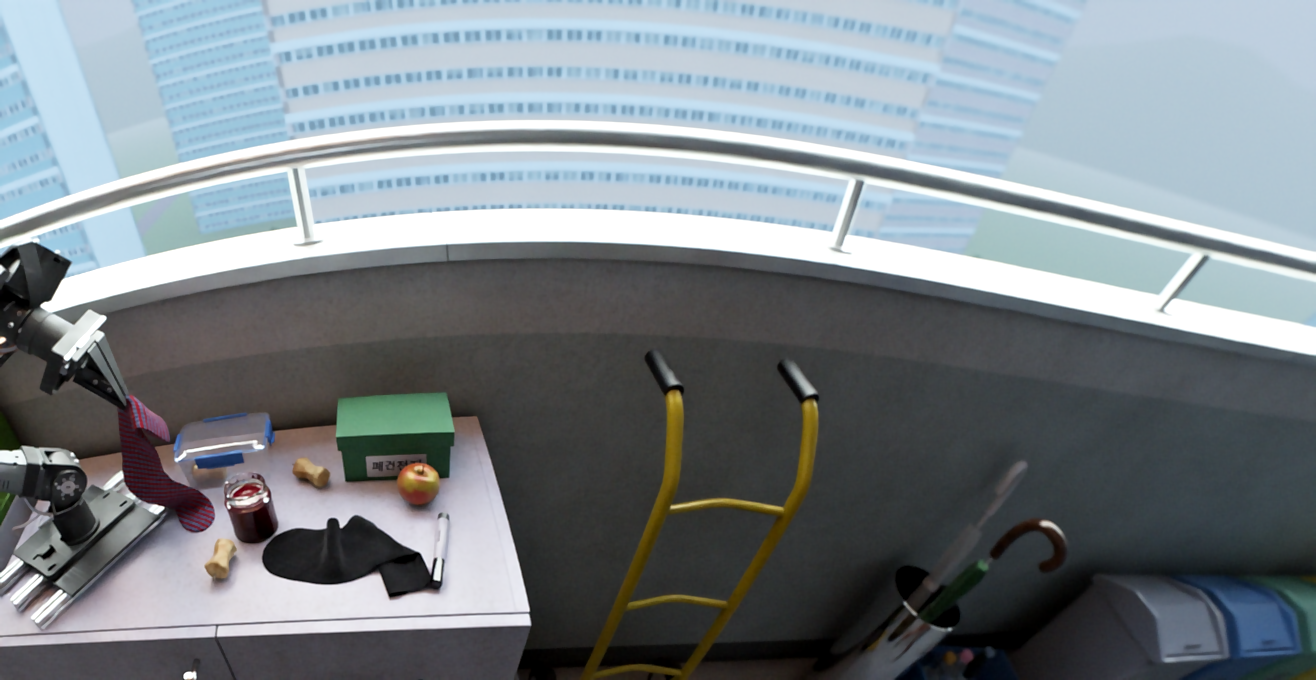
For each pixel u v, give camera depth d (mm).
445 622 680
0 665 879
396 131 590
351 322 798
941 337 522
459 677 765
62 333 607
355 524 787
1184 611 491
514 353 794
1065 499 627
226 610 765
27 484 747
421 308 760
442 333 789
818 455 790
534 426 901
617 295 673
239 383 915
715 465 877
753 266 562
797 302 585
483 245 653
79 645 800
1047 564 482
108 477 1009
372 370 864
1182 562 583
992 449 627
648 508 999
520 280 692
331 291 758
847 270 509
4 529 999
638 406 821
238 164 649
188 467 969
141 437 712
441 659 733
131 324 834
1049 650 819
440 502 794
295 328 818
